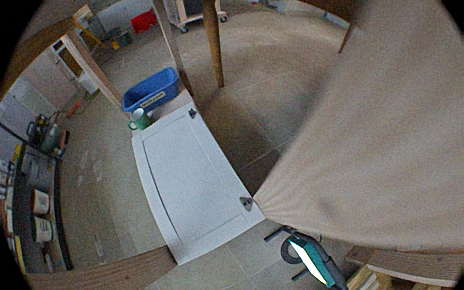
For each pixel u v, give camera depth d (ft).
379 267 0.877
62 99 3.173
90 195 1.989
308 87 2.996
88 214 1.820
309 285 1.488
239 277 1.606
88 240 1.590
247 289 1.521
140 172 1.626
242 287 1.536
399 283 0.933
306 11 5.846
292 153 0.331
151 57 3.826
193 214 1.460
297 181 0.377
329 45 4.180
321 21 5.867
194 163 1.691
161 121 1.930
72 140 2.579
